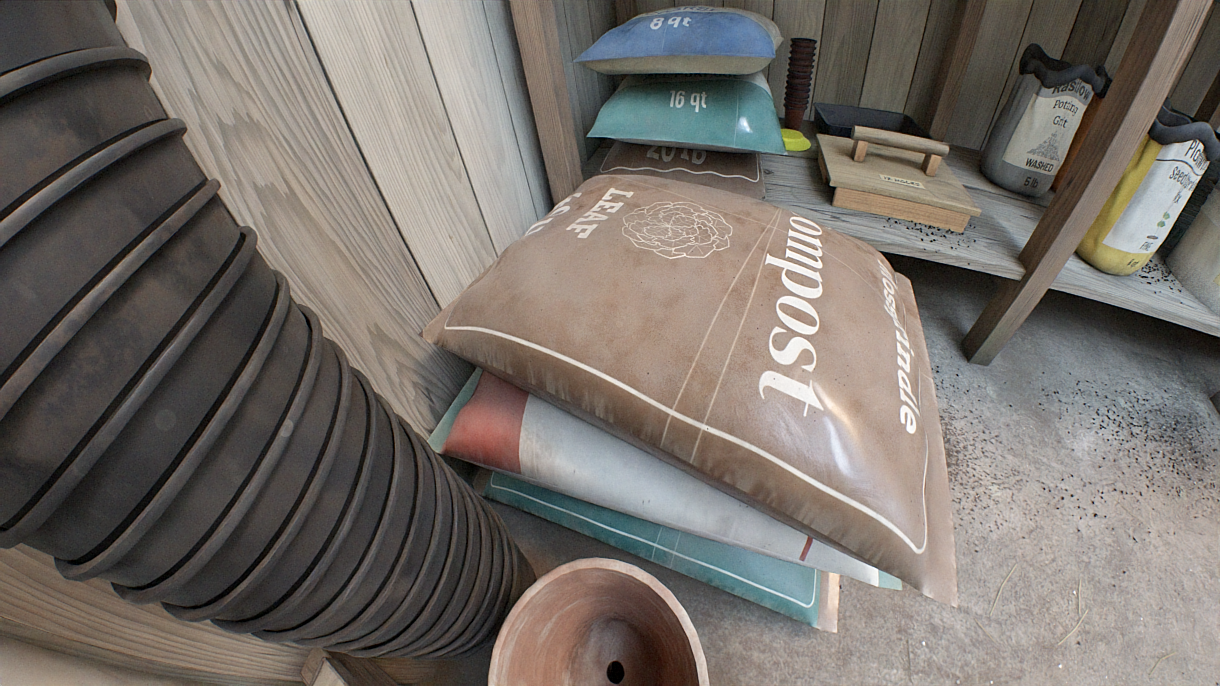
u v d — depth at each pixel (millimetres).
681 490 287
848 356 220
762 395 213
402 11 294
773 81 826
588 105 778
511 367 297
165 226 65
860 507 176
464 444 352
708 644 351
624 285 277
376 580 153
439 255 423
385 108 308
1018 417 412
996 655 245
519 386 324
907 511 169
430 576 194
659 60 460
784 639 336
